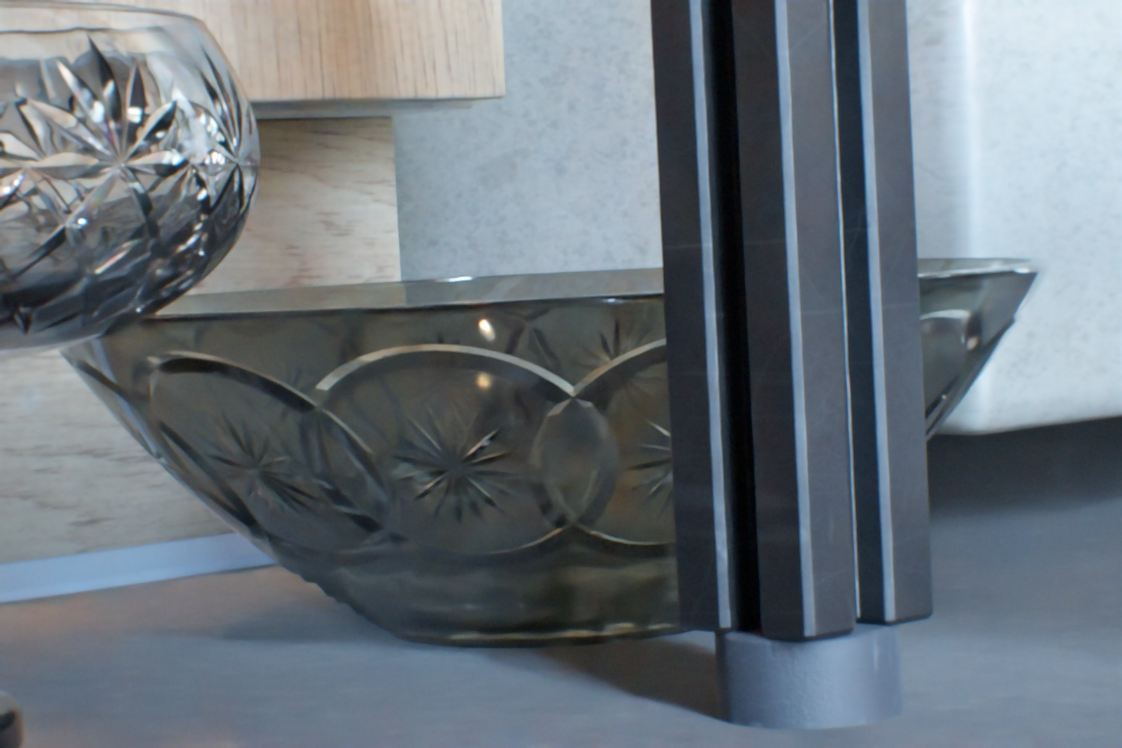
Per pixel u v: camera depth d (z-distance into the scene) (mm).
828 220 651
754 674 661
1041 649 752
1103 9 954
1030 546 966
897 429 666
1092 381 952
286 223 1034
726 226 666
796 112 644
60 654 833
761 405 653
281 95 952
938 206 923
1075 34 945
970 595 857
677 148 667
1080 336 948
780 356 648
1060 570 902
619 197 1031
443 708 709
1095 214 952
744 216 653
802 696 657
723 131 666
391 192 1064
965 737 637
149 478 997
